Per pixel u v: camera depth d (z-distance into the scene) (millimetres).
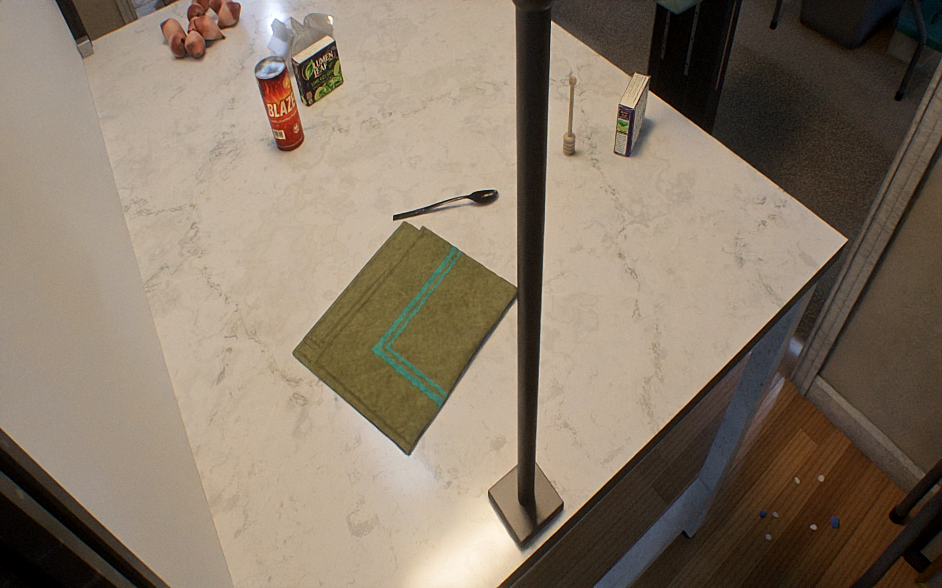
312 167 938
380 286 771
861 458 1443
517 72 287
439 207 860
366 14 1216
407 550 582
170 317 782
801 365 1531
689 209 818
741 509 1402
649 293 740
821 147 2125
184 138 1019
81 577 219
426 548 582
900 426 1336
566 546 1391
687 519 1178
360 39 1158
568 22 2754
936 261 1119
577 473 613
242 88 1094
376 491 620
